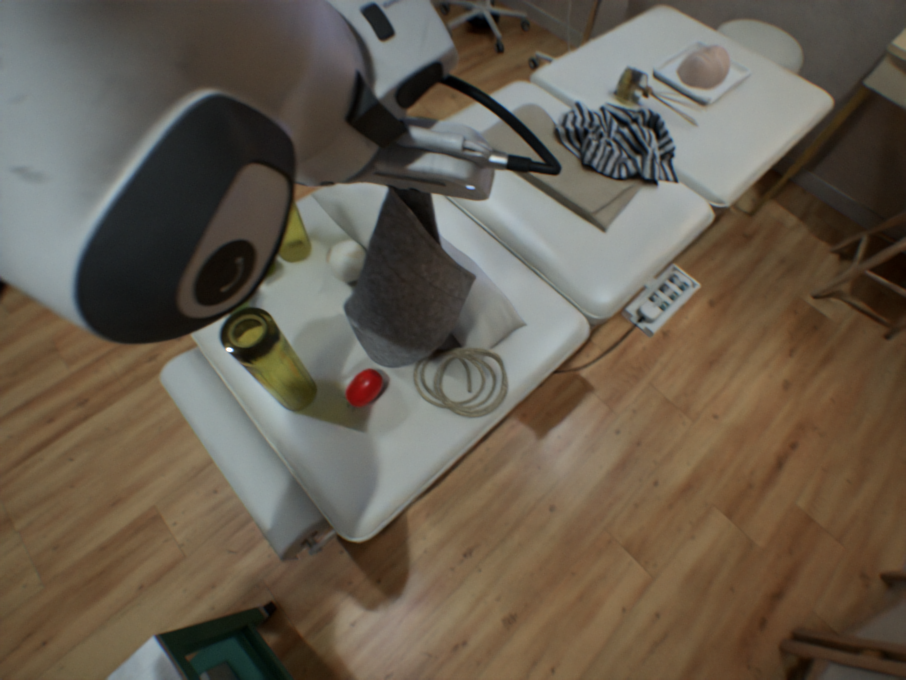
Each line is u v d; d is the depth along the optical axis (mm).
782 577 1264
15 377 1410
